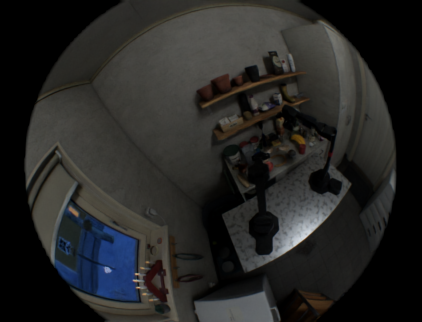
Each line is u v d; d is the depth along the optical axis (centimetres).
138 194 77.1
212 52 61.9
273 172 88.2
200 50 59.5
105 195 47.2
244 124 89.3
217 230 155.2
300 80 75.4
